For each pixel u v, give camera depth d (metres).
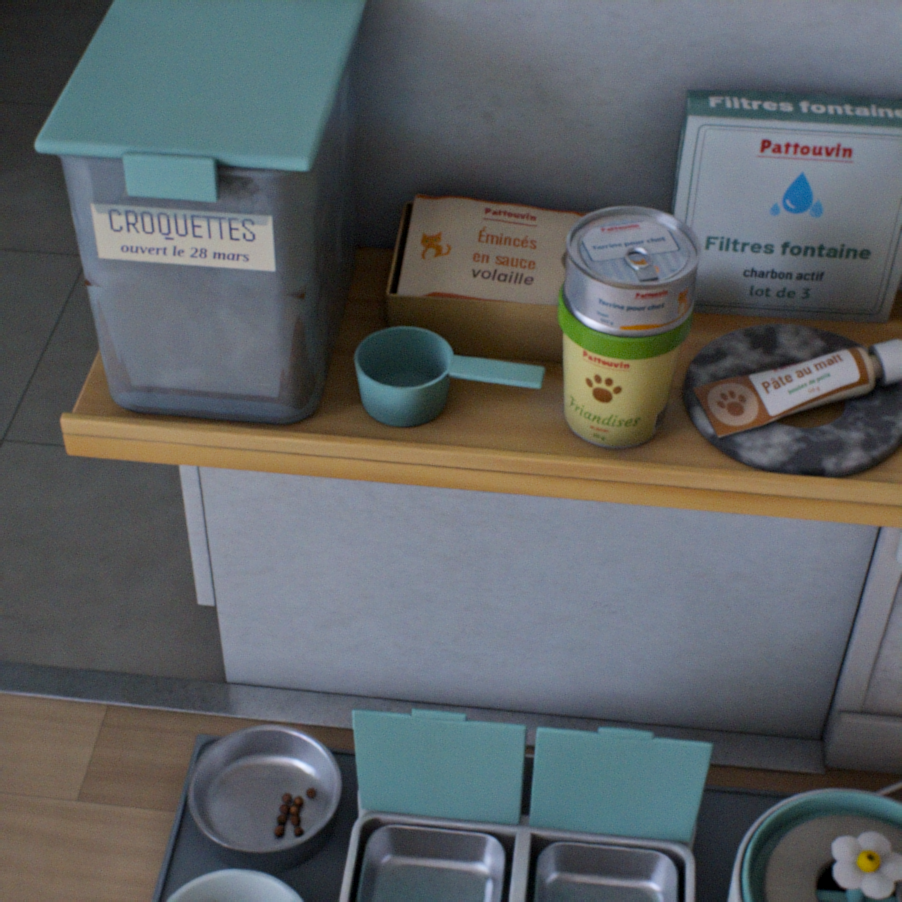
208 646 1.511
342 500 1.303
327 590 1.379
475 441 0.982
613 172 1.067
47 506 1.642
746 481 0.946
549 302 1.020
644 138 1.047
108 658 1.499
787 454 0.966
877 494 0.941
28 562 1.586
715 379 1.015
